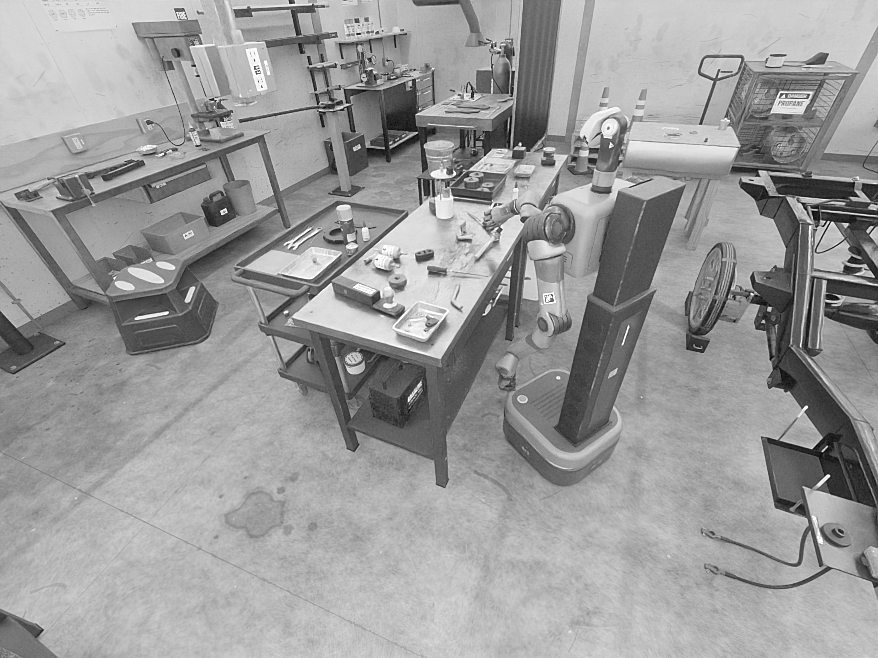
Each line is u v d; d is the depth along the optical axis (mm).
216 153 3174
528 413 1829
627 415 2102
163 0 3145
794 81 4644
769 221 3739
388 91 5938
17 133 2572
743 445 1937
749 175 4655
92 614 1502
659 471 1851
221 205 3618
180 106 3426
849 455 1440
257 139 3489
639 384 2264
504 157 2799
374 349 1427
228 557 1639
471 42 4913
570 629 1406
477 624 1428
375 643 1398
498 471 1885
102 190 2496
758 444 1938
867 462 1354
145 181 2749
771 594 1461
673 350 2464
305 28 4458
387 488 1842
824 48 4397
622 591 1488
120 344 2734
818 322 1797
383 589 1526
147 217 3404
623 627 1404
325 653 1382
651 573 1530
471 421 2114
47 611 1516
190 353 2631
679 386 2240
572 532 1658
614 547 1607
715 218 3834
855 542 1188
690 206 3760
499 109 3997
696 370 2328
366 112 5789
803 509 1430
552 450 1682
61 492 1896
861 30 4216
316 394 2307
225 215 3679
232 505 1810
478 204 2182
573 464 1670
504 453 1958
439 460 1701
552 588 1505
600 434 1727
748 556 1561
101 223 3108
